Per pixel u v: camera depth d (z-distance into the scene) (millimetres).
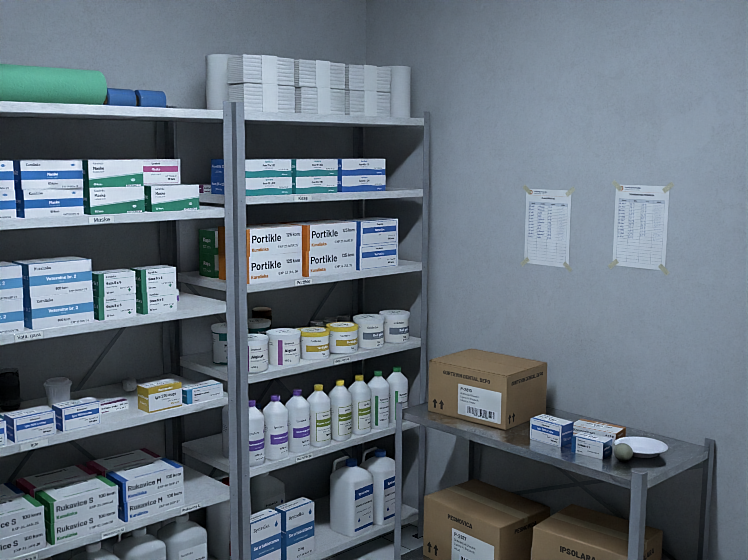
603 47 3249
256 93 3191
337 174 3499
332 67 3420
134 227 3409
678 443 3120
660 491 3257
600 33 3252
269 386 3934
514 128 3569
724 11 2919
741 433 3016
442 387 3429
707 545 3124
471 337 3838
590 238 3366
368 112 3576
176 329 3550
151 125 3412
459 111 3765
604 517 3250
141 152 3395
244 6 3645
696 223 3059
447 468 4015
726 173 2967
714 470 3098
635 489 2758
